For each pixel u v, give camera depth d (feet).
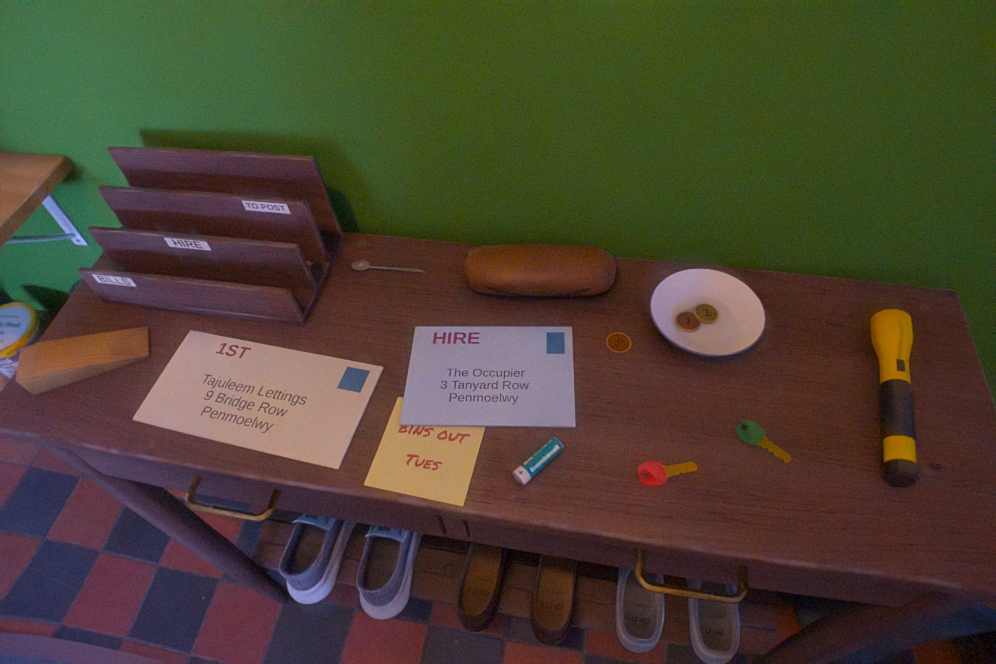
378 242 2.352
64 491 4.641
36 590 4.197
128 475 2.237
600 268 2.035
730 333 1.966
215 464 1.825
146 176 2.252
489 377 1.937
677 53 1.684
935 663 3.614
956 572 1.511
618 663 3.738
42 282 3.333
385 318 2.123
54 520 4.504
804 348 1.946
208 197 2.082
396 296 2.181
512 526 1.710
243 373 2.007
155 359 2.076
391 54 1.848
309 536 3.651
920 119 1.685
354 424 1.867
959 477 1.657
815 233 2.090
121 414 1.951
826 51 1.593
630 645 3.188
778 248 2.175
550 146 2.008
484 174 2.152
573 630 3.869
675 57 1.694
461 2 1.681
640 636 3.289
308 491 1.795
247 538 4.352
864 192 1.919
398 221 2.424
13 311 3.218
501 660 3.792
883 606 1.973
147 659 3.873
